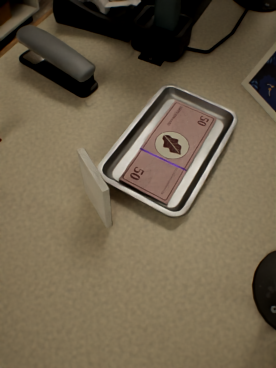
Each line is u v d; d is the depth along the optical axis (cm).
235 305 33.2
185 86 49.4
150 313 32.6
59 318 31.9
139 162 41.2
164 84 49.4
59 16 54.9
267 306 32.5
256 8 61.5
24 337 30.7
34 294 33.0
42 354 30.0
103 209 33.3
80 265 34.8
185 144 42.7
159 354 30.6
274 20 60.7
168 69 51.2
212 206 39.1
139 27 48.8
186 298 33.5
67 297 33.0
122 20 50.9
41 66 49.4
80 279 34.1
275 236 37.4
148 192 39.2
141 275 34.6
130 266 35.0
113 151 40.6
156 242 36.5
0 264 34.4
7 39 193.4
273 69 45.7
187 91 46.6
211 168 40.0
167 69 51.2
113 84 48.9
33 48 45.4
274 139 44.9
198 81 50.1
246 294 33.9
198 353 30.7
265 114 47.2
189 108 46.4
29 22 204.5
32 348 30.2
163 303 33.1
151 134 43.2
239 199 39.8
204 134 43.9
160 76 50.3
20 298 32.7
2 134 43.3
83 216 37.8
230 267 35.4
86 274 34.4
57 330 31.3
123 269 34.8
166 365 30.0
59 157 41.8
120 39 54.2
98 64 51.1
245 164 42.5
